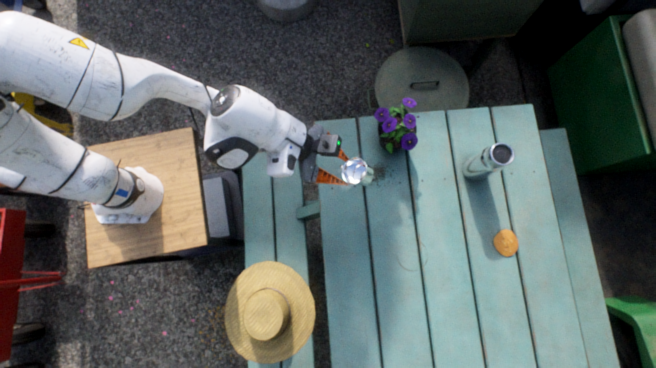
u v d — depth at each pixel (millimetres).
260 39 1977
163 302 1691
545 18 2002
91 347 1650
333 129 1090
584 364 953
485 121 1095
